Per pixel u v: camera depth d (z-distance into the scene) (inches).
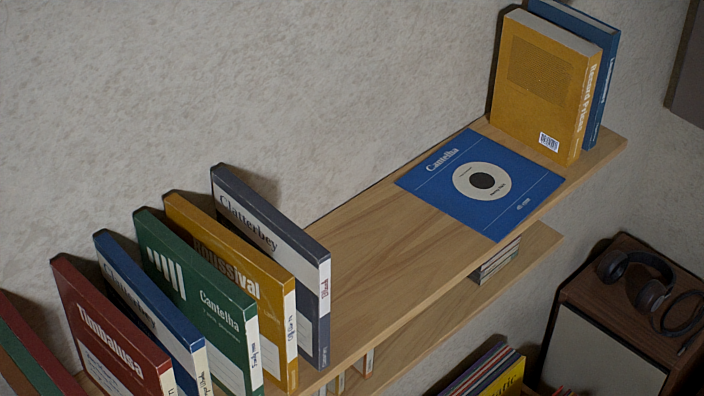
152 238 36.15
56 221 34.04
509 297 74.74
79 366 39.26
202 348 32.13
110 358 34.51
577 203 75.62
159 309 32.74
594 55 46.46
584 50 46.69
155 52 33.55
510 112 52.51
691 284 82.30
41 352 30.92
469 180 50.04
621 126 74.50
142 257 38.10
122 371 34.16
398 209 48.21
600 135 53.83
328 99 43.01
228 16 35.41
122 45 32.17
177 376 34.72
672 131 80.68
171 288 37.28
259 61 38.11
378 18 42.62
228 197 38.71
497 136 53.39
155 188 37.34
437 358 69.83
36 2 28.41
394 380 52.58
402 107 48.09
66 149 32.65
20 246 33.24
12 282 33.80
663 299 78.51
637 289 81.74
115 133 34.12
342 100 43.87
